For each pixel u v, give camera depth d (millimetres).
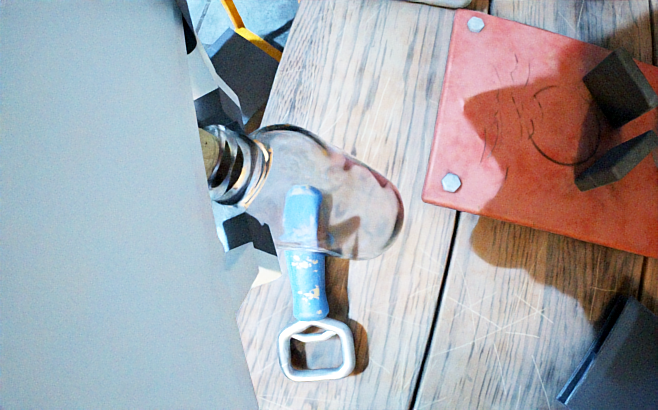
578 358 252
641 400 224
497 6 299
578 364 251
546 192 260
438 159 271
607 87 245
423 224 278
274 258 98
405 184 283
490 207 262
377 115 293
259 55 973
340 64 302
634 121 261
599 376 232
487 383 256
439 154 271
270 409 267
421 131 288
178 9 71
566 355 253
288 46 309
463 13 286
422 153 286
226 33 994
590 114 265
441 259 273
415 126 289
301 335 261
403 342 267
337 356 269
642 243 247
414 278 273
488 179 265
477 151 269
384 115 293
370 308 272
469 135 271
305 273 253
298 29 311
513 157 266
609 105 252
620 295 253
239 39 987
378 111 294
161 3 62
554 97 270
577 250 264
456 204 265
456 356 262
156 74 52
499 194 263
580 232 253
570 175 260
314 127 296
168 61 58
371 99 295
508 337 260
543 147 265
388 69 298
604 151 260
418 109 291
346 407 263
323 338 260
